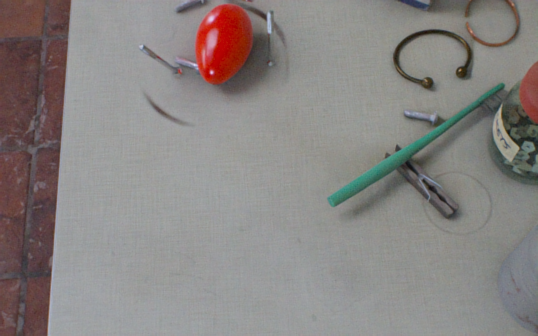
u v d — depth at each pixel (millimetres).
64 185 602
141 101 637
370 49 658
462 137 617
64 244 580
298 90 640
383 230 581
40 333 1436
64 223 588
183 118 629
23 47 1738
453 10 676
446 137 617
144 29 671
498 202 591
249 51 630
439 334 545
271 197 595
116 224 587
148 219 588
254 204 593
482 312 551
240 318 552
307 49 659
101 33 669
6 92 1683
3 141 1626
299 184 600
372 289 560
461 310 552
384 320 550
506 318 549
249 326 549
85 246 579
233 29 615
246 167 607
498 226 582
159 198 596
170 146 617
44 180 1583
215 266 570
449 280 563
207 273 568
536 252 479
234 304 557
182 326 550
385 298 557
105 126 626
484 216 586
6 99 1674
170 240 580
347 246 576
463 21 670
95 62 656
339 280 564
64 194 599
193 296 560
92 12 680
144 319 552
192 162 610
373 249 575
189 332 548
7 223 1540
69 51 661
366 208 590
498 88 622
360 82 643
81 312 555
